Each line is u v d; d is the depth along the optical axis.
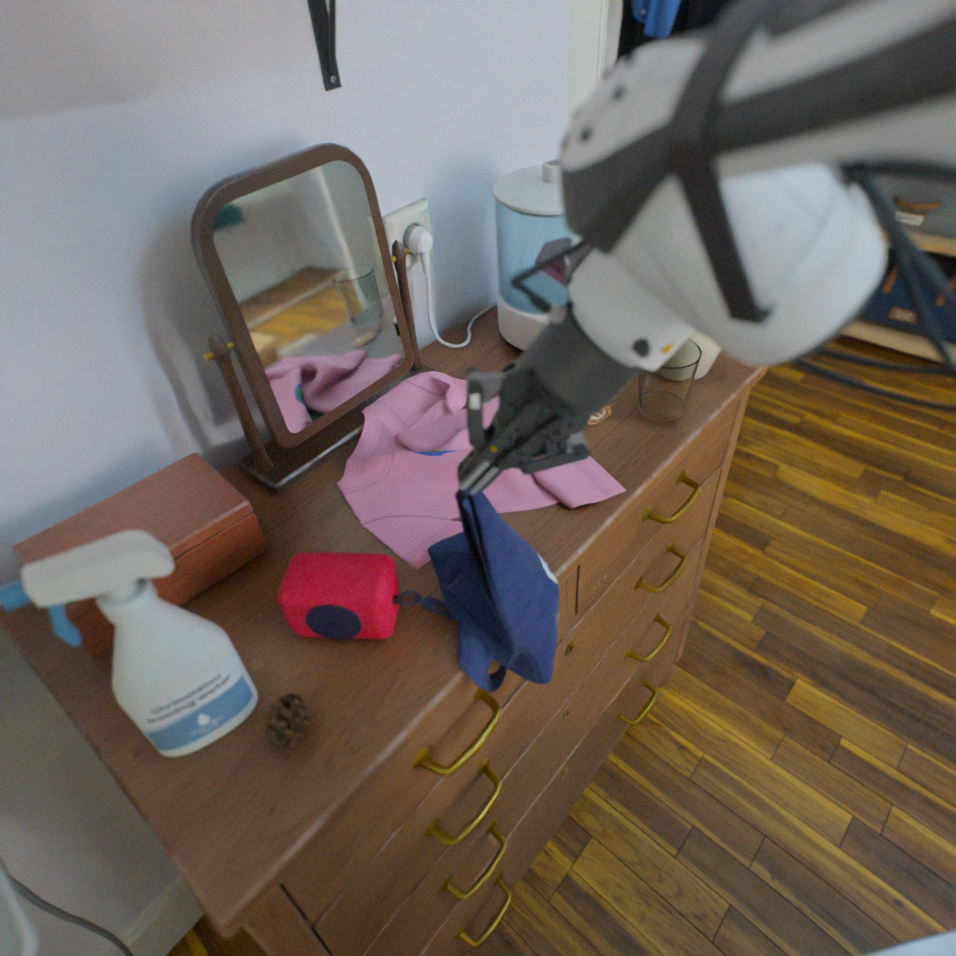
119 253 0.689
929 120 0.204
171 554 0.662
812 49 0.229
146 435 0.794
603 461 0.833
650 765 1.426
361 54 0.800
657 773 1.414
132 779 0.576
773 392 2.333
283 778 0.568
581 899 1.258
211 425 0.854
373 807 0.634
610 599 0.931
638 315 0.440
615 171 0.303
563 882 1.279
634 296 0.436
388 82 0.842
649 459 0.832
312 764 0.575
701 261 0.327
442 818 0.785
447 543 0.732
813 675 1.559
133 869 1.104
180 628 0.517
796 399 2.298
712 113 0.257
